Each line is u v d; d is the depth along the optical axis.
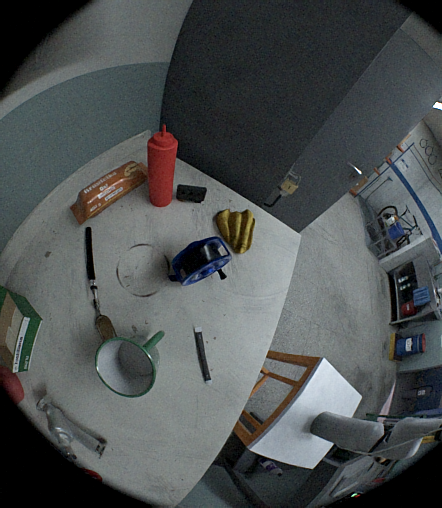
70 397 0.080
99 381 0.135
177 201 0.375
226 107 0.334
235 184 0.512
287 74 0.230
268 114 0.317
